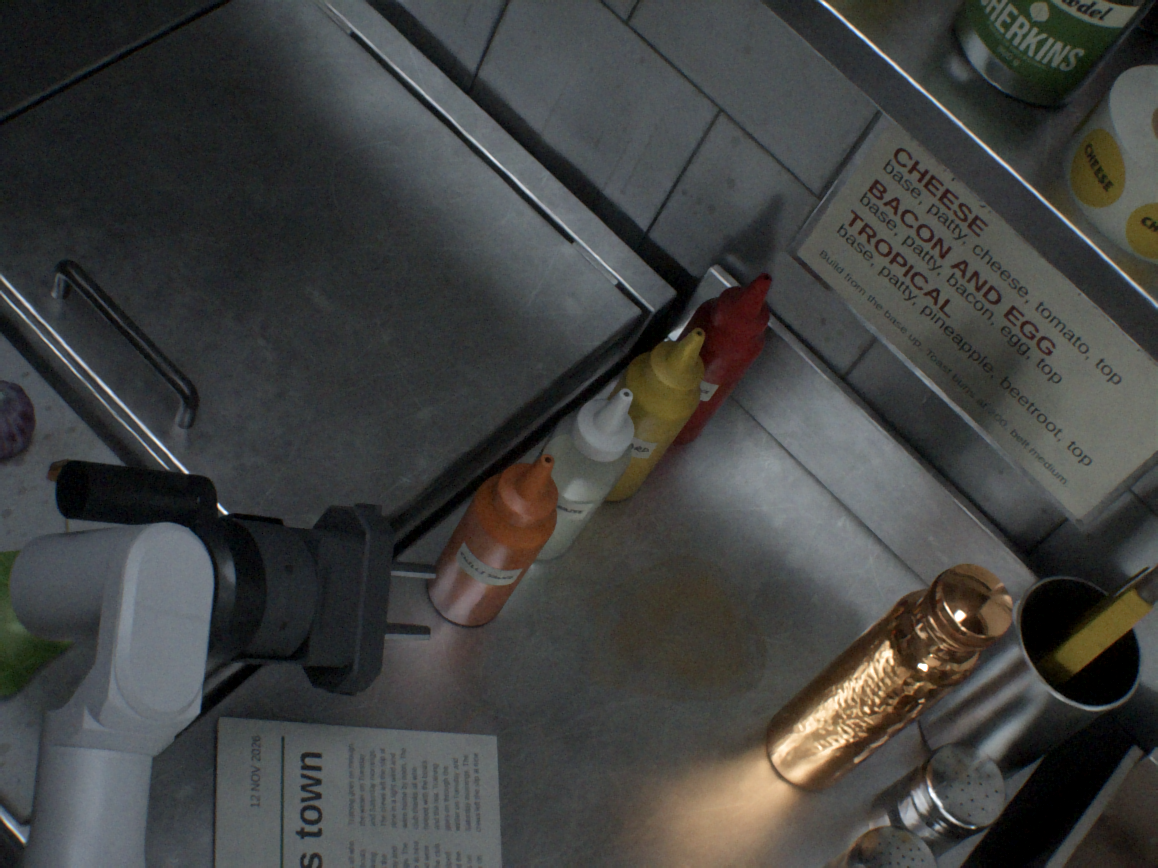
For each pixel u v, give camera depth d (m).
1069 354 1.317
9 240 1.361
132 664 0.994
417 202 1.507
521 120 1.574
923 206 1.332
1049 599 1.405
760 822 1.367
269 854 1.219
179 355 1.359
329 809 1.249
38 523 1.300
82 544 1.042
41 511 1.306
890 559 1.534
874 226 1.374
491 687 1.353
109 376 1.330
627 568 1.445
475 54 1.566
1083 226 0.918
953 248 1.335
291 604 1.106
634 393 1.366
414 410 1.402
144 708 0.999
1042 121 0.950
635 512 1.475
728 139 1.430
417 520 1.428
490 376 1.442
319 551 1.151
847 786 1.408
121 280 1.376
